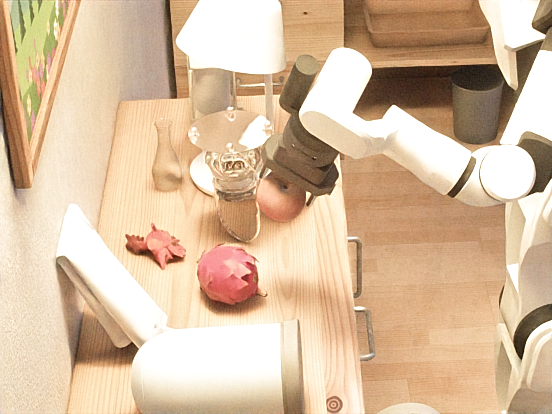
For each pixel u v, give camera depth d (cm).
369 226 389.2
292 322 188.2
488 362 337.8
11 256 162.2
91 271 195.6
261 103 271.8
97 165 240.1
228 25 225.3
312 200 205.5
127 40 292.7
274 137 201.9
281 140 197.2
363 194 403.4
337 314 214.0
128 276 204.8
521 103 189.7
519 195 184.5
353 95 184.9
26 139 162.4
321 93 182.8
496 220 391.1
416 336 346.8
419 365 337.2
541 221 228.8
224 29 225.4
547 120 187.0
